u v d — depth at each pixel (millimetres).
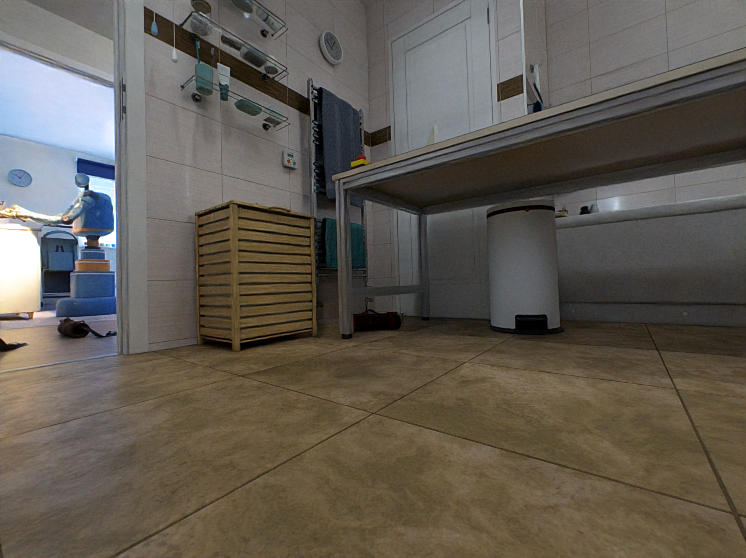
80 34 2585
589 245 1737
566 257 1803
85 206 3226
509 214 1482
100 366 1048
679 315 1546
